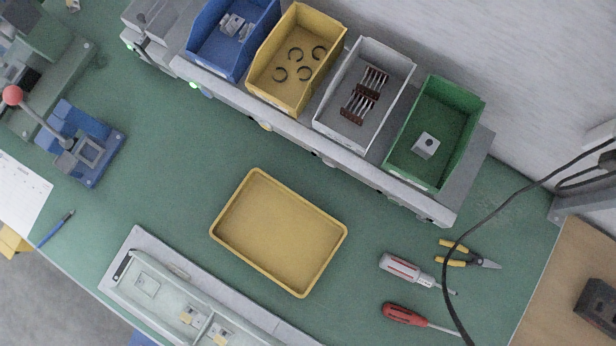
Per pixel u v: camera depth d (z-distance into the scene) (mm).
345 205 842
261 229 829
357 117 646
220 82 696
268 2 695
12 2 652
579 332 794
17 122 859
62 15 954
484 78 633
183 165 863
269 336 755
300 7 653
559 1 408
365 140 671
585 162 665
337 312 795
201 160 865
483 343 777
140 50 815
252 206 839
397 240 825
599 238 838
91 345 1521
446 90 636
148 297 752
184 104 894
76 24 946
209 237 830
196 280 797
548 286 818
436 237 826
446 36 593
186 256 821
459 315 790
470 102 629
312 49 700
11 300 1557
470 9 510
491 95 665
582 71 481
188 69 702
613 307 800
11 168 864
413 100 690
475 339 779
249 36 637
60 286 1574
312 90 668
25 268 1589
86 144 859
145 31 778
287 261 814
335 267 815
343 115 677
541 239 821
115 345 1523
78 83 909
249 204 840
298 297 769
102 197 849
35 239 829
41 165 866
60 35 851
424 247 822
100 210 843
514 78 586
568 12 413
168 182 855
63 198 849
